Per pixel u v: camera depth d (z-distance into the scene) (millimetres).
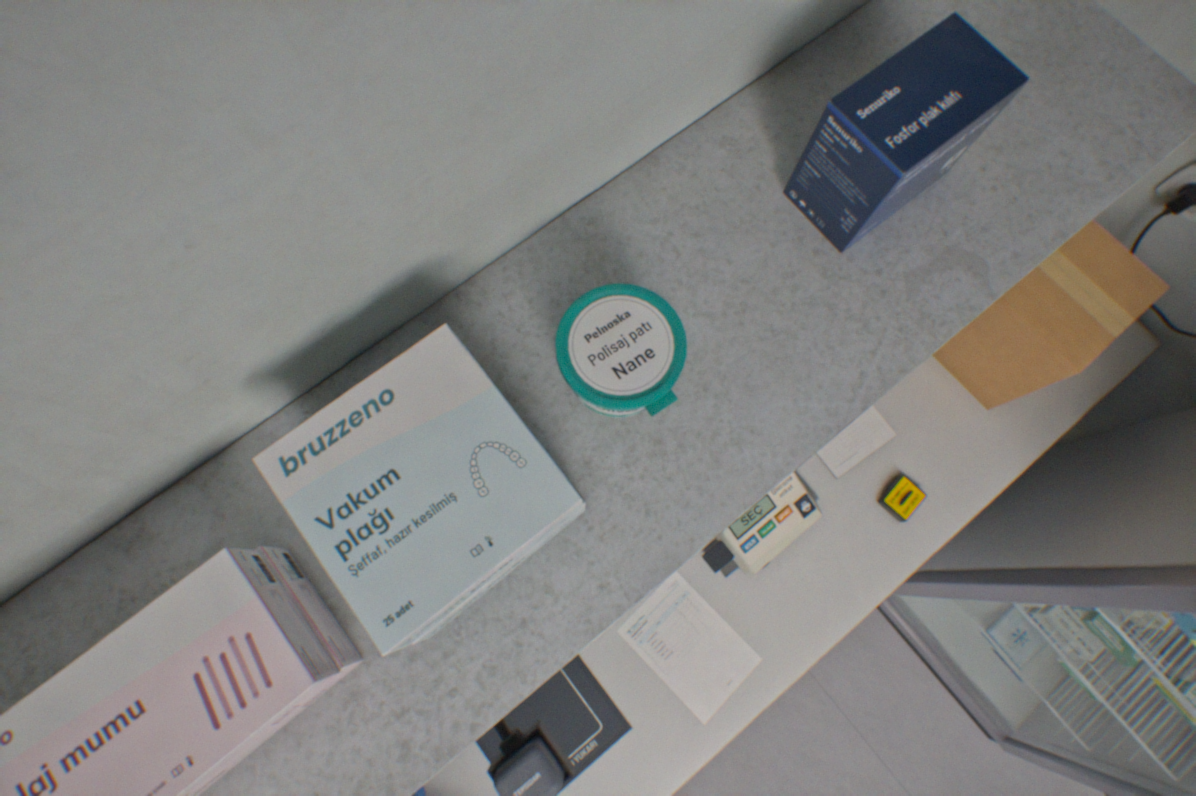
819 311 517
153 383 377
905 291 523
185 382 395
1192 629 1152
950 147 458
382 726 437
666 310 452
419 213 413
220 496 475
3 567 424
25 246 261
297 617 407
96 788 355
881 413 1283
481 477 380
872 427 1269
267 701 367
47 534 427
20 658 445
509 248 528
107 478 421
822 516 1230
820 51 582
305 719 438
